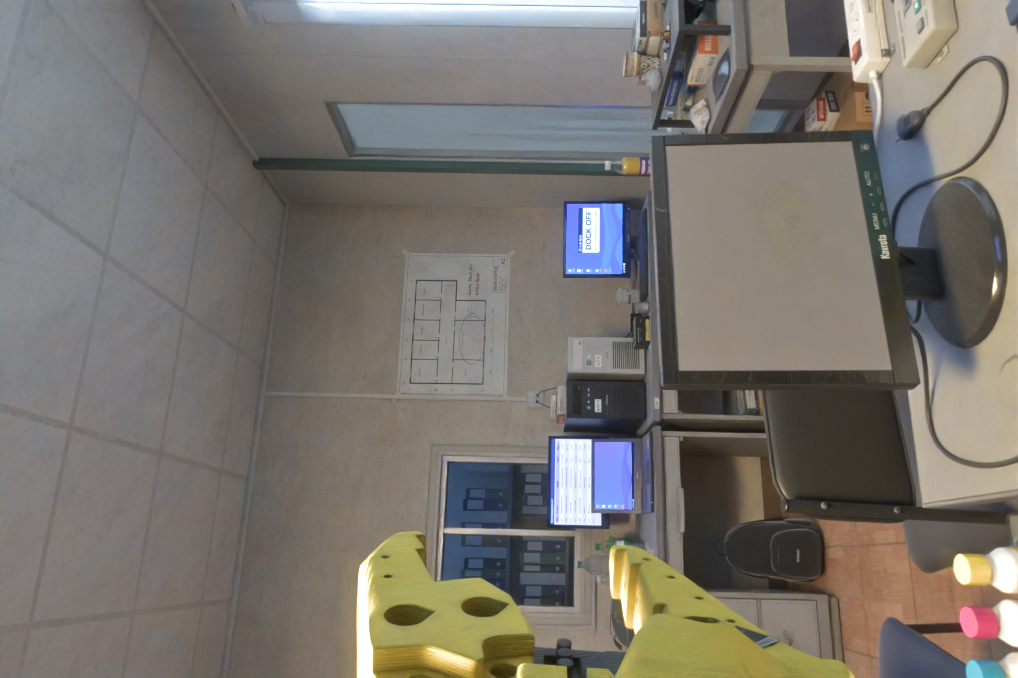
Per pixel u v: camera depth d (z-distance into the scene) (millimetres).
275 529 3795
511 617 95
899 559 2564
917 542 1519
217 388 3481
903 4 979
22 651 2185
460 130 3645
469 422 3954
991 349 826
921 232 958
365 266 4220
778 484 1212
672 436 3236
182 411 3143
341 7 2682
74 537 2423
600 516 3547
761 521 3424
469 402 3986
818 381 802
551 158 3811
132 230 2729
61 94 2311
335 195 4234
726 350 826
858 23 1115
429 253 4238
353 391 4006
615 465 3464
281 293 4174
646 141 3702
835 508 1169
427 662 87
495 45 2971
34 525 2228
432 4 2639
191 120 3168
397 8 2681
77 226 2405
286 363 4054
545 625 3634
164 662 3033
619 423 3523
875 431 1266
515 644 91
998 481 808
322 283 4191
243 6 2666
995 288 805
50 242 2274
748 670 89
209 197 3355
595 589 3703
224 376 3556
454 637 89
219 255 3472
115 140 2608
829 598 3060
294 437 3934
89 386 2488
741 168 918
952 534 1393
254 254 3896
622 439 3486
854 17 1130
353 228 4290
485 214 4313
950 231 883
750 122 3523
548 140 3713
